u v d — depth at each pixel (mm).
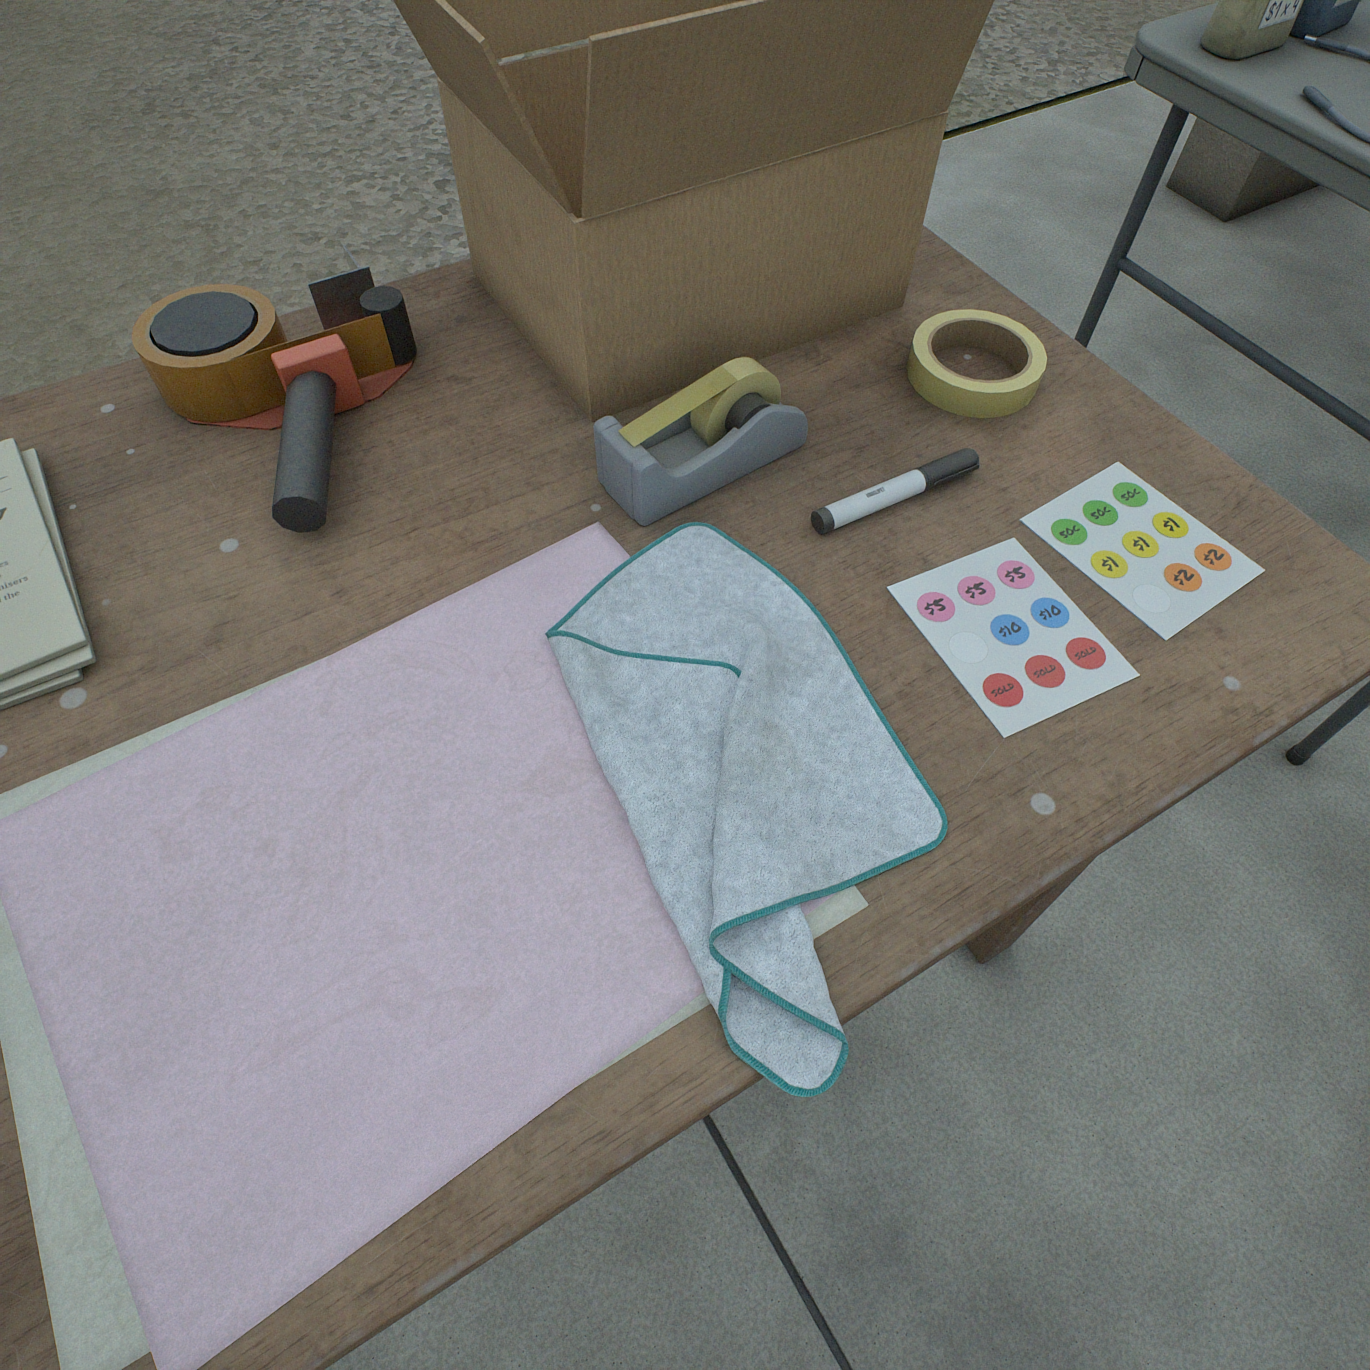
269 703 549
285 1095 429
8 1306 382
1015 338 731
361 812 511
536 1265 999
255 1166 412
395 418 694
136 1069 434
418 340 747
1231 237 2179
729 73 527
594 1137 422
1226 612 605
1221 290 2056
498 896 485
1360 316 2013
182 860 492
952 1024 1151
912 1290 994
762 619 584
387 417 694
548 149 751
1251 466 1736
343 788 519
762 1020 451
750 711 535
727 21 496
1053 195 2268
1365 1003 1177
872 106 611
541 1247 1009
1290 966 1202
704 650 575
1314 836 1308
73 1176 409
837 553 627
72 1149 415
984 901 490
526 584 605
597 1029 448
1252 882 1266
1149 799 527
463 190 726
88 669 560
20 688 541
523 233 650
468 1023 449
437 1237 399
